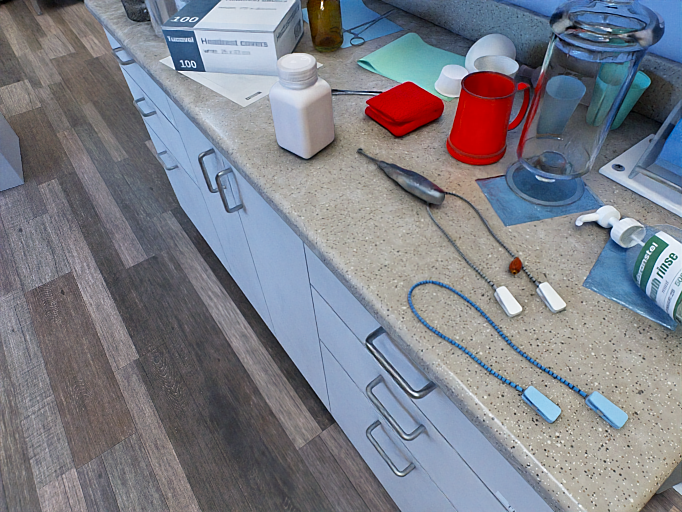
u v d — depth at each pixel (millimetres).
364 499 1190
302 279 808
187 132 1027
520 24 848
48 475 1263
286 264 852
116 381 1446
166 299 1658
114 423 1354
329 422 1330
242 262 1253
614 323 487
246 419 1346
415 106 727
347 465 1248
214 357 1490
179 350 1513
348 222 607
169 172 1629
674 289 444
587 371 451
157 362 1486
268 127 769
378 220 607
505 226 590
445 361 465
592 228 581
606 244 562
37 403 1407
